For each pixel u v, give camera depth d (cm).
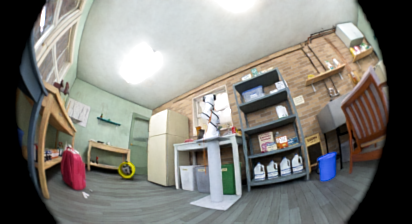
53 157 39.1
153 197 111.6
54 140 98.0
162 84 297.7
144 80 274.6
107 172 204.1
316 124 123.3
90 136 211.9
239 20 151.2
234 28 166.2
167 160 198.9
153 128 251.7
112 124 284.1
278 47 194.3
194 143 186.0
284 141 125.5
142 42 176.2
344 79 92.5
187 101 323.8
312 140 118.5
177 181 175.8
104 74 226.9
